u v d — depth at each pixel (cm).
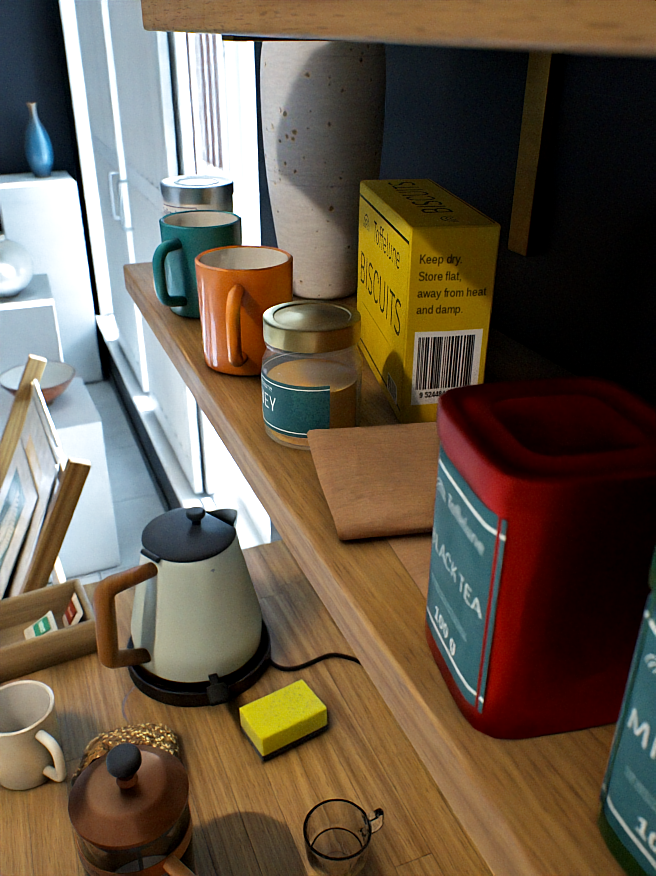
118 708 96.3
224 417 58.6
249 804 84.5
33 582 156.0
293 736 90.2
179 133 203.6
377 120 74.2
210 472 248.5
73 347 398.7
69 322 392.5
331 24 30.3
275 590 116.3
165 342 76.3
